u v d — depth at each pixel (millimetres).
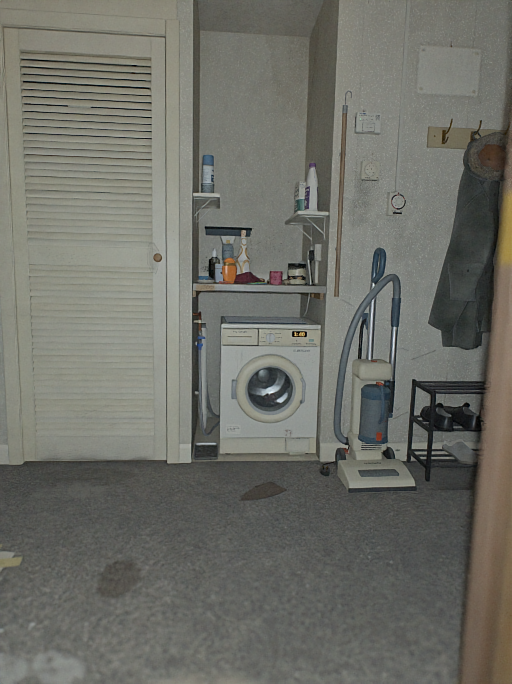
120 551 1603
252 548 1639
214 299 3026
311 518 1851
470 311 2130
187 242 2233
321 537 1718
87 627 1258
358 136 2227
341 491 2091
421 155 2262
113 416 2317
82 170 2147
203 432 2669
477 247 2083
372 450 2224
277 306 3064
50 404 2285
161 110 2135
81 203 2169
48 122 2119
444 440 2478
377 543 1688
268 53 2845
